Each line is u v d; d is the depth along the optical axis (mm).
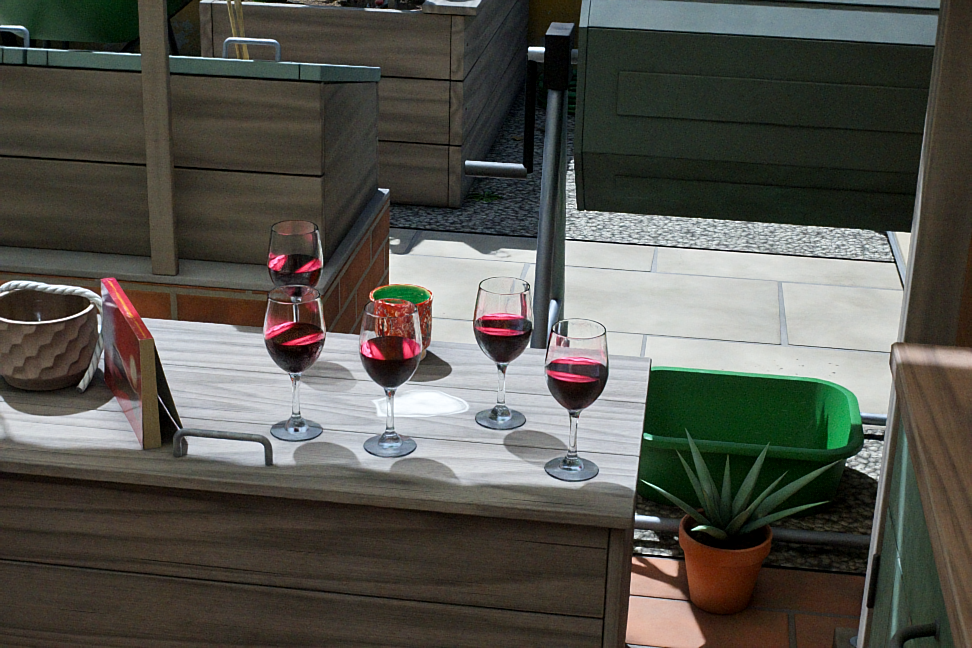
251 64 2495
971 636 1033
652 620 2421
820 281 3827
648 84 2383
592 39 2373
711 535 2385
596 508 1800
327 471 1867
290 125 2520
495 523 1836
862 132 2368
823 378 3287
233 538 1892
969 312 2227
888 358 3393
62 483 1898
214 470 1861
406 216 4198
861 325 3565
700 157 2416
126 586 1938
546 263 2622
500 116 4991
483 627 1889
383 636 1913
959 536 1155
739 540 2430
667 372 2952
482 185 4471
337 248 2700
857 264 3946
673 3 2372
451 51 4114
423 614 1894
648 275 3832
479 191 4418
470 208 4275
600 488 1845
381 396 2065
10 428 1949
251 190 2569
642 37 2362
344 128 2682
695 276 3833
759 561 2396
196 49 5793
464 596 1877
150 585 1933
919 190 1852
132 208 2609
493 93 4778
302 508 1864
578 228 4143
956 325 1872
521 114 5211
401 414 2016
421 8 4366
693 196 2517
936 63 1791
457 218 4193
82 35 4480
